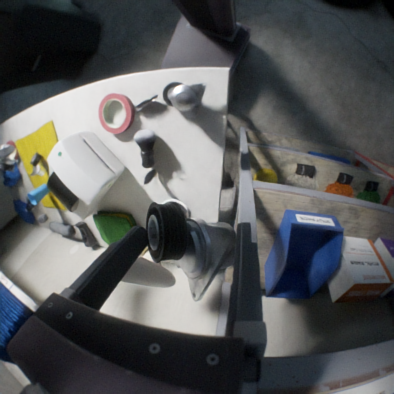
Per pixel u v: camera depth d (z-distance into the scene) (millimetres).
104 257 119
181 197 528
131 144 443
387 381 93
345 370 101
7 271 543
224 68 300
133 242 152
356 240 413
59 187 363
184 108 309
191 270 147
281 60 806
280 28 664
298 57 764
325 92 861
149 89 346
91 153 388
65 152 332
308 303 596
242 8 617
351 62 667
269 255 509
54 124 419
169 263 754
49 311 59
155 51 867
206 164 451
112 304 564
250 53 817
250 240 119
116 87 345
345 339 444
